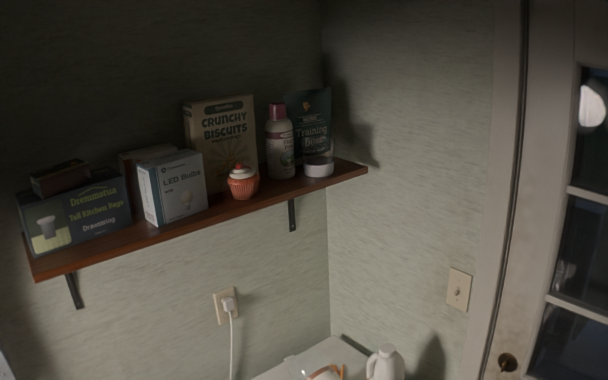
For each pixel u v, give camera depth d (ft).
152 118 3.379
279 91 4.129
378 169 4.163
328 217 4.904
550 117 2.816
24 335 2.898
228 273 4.220
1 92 2.486
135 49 3.140
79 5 2.738
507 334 3.477
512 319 3.411
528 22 2.768
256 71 3.914
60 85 2.807
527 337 3.324
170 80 3.403
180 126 3.560
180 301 3.921
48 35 2.638
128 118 3.243
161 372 3.920
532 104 2.897
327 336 5.425
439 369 4.164
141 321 3.681
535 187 3.030
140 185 2.946
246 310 4.471
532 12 2.702
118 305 3.498
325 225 4.938
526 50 2.817
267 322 4.702
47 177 2.454
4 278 2.733
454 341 3.936
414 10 3.415
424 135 3.670
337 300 5.166
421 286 4.101
